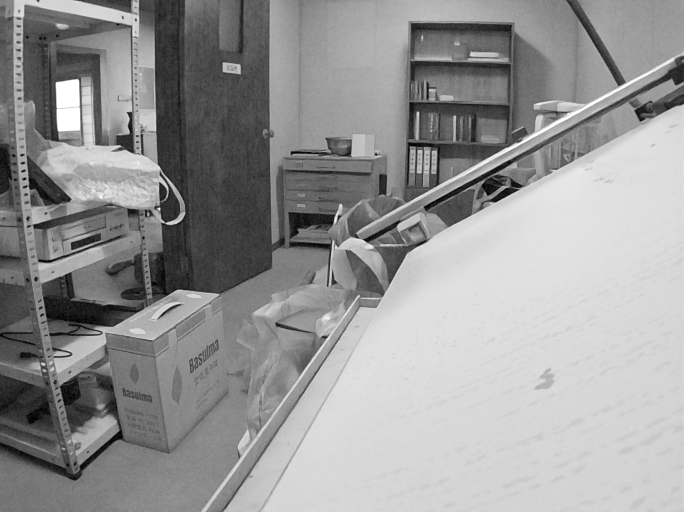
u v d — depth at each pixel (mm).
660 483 138
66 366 1373
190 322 1668
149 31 5805
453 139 3942
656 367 195
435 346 376
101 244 1529
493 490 187
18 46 1075
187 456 1565
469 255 587
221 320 1890
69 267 1362
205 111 2764
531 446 200
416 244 864
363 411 335
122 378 1539
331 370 583
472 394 274
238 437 1685
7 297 1640
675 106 714
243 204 3244
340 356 618
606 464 163
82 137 6943
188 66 2571
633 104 1008
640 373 199
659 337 214
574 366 238
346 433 316
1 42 1470
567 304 310
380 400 337
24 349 1459
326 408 378
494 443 218
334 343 651
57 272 1316
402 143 4331
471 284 473
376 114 4323
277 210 4192
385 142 4366
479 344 333
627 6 2333
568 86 3856
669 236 306
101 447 1571
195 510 1323
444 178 4298
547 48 3821
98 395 1692
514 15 3818
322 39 4267
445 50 4021
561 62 3821
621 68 2522
